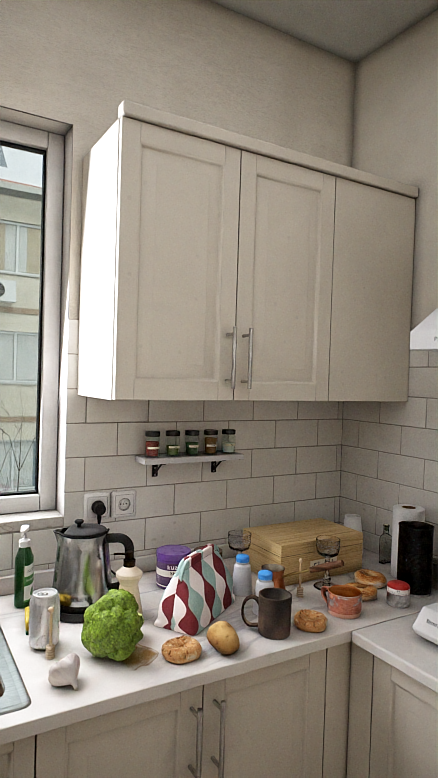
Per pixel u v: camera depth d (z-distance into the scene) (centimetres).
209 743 121.9
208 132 144.6
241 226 152.2
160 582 159.9
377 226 178.7
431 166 182.8
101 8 162.5
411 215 186.7
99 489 167.5
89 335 152.9
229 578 151.0
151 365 140.2
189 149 143.3
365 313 177.4
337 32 195.1
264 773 130.2
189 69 177.8
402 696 128.8
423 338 129.4
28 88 152.8
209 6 180.7
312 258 166.1
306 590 162.4
